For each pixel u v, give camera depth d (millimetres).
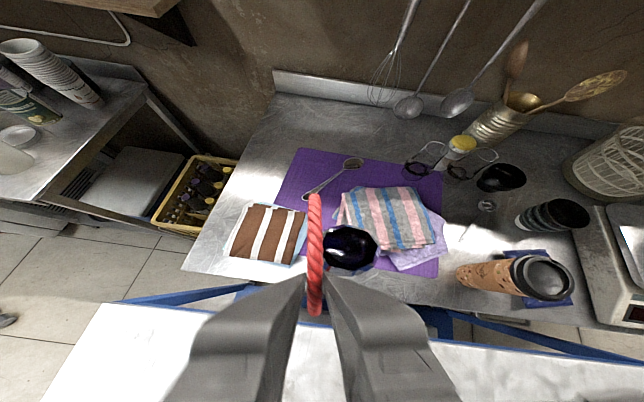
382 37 479
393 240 401
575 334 1185
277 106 621
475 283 391
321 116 617
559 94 550
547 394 337
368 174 537
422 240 390
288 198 491
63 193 1110
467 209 517
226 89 688
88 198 889
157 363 317
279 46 531
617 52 445
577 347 502
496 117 517
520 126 520
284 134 577
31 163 536
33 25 567
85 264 1151
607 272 420
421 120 641
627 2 373
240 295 950
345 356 83
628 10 382
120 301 368
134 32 548
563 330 1189
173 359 321
